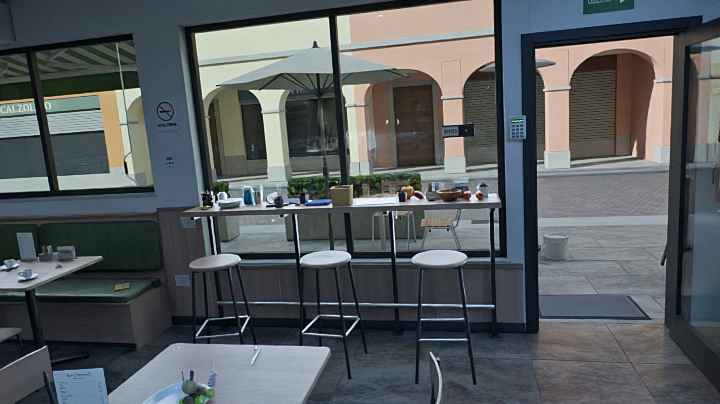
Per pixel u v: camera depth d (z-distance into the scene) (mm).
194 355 1947
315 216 6833
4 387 1819
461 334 3639
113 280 4096
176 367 1858
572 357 3192
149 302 3927
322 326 3918
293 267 3874
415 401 2827
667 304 3494
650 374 2930
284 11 3570
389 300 3764
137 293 3798
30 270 3211
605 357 3162
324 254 3310
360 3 3493
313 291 3887
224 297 4068
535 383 2922
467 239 6345
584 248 5579
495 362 3199
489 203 3129
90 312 3790
